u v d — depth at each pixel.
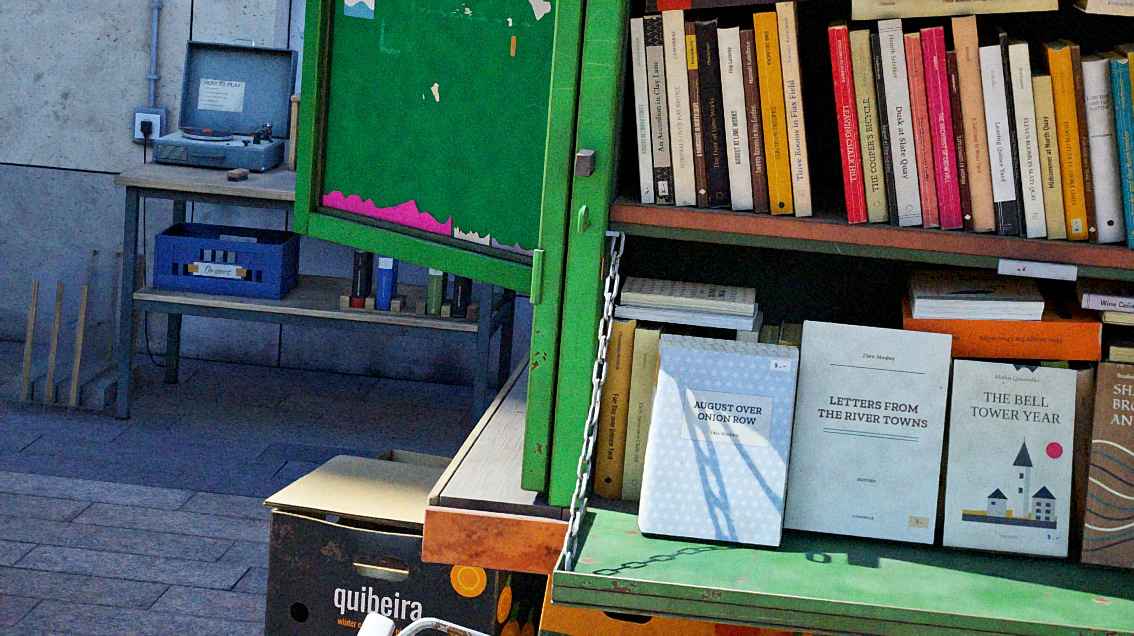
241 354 8.557
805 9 3.031
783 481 2.707
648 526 2.701
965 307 2.803
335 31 4.455
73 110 8.488
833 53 2.747
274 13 8.350
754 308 2.904
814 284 3.088
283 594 3.946
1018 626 2.453
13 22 8.459
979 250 2.758
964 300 2.802
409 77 4.315
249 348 8.550
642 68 2.790
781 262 3.088
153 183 7.466
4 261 8.609
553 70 2.749
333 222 4.460
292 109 7.837
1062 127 2.748
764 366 2.748
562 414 2.809
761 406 2.734
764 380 2.743
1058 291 3.055
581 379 2.799
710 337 3.115
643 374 2.851
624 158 2.896
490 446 3.095
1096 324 2.788
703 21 2.817
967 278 2.956
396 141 4.353
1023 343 2.800
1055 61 2.737
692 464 2.719
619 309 2.850
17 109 8.510
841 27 2.743
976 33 2.744
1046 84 2.742
